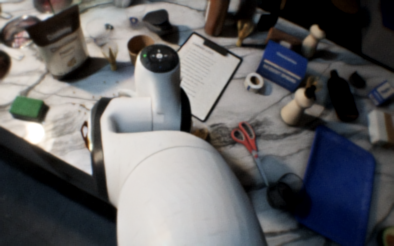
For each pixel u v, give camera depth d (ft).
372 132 2.926
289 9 8.569
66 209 4.843
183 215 0.438
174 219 0.435
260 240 0.449
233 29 3.389
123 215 0.544
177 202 0.467
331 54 3.489
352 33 8.603
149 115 1.368
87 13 3.182
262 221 2.344
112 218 4.916
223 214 0.447
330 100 3.104
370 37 7.454
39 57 2.789
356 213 2.485
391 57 7.409
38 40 2.179
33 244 4.455
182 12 3.401
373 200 2.585
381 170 2.767
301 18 8.453
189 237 0.402
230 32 3.354
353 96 3.202
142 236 0.440
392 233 2.338
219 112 2.792
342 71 3.373
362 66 3.496
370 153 2.769
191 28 3.287
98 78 2.770
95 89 2.706
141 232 0.448
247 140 2.692
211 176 0.548
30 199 4.801
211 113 2.772
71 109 2.565
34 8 3.116
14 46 2.981
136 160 0.693
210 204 0.462
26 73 2.674
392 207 2.578
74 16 2.297
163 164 0.592
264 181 2.521
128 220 0.507
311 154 2.651
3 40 2.844
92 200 5.005
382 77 3.469
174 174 0.544
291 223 2.368
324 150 2.763
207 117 2.732
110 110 1.325
